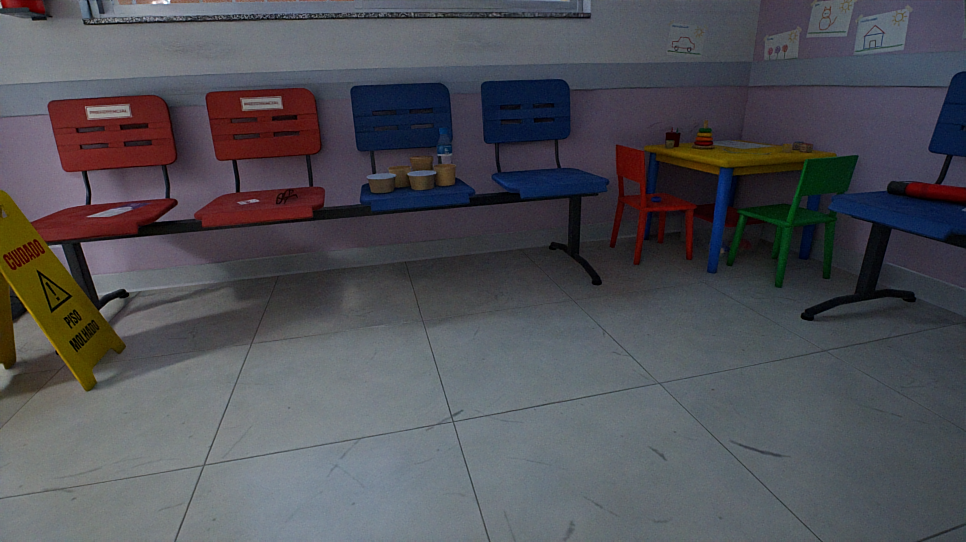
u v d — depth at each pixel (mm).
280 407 1326
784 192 2419
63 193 1967
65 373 1514
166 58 1897
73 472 1105
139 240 2100
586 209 2575
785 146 2116
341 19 2001
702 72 2455
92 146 1936
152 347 1662
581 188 1940
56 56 1805
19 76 1796
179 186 2067
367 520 968
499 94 2187
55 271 1465
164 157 1929
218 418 1286
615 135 2471
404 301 1964
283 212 1700
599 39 2285
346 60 2059
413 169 2039
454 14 2082
